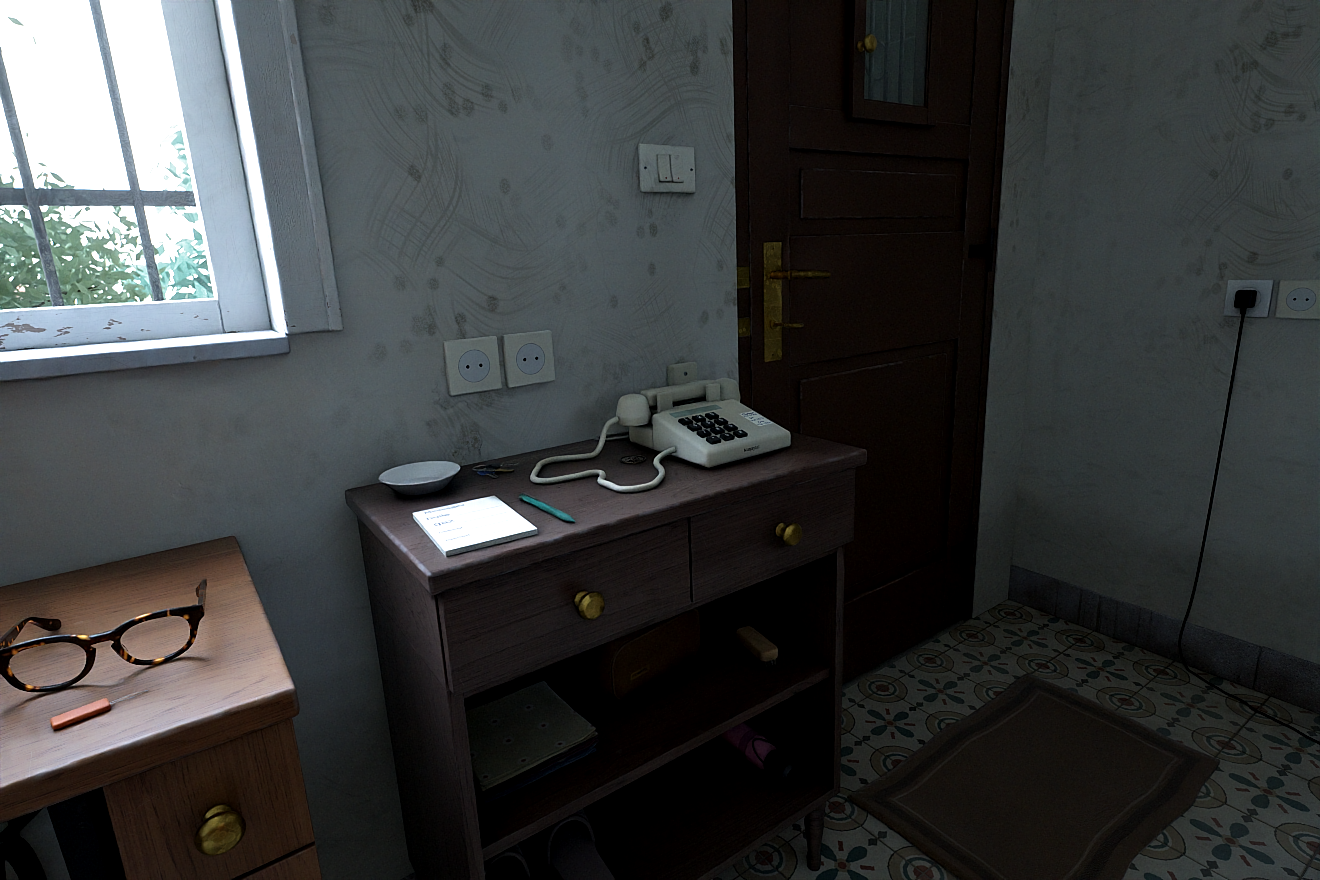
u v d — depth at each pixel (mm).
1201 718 1691
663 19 1214
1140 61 1757
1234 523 1766
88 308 925
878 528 1834
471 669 790
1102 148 1855
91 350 852
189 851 583
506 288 1133
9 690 612
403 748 1058
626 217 1237
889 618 1924
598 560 865
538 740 1032
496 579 789
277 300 962
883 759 1597
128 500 893
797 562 1112
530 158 1119
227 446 946
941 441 1933
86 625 720
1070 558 2108
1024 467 2173
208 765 580
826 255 1547
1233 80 1622
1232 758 1561
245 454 959
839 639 1209
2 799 497
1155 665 1904
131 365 848
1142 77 1759
